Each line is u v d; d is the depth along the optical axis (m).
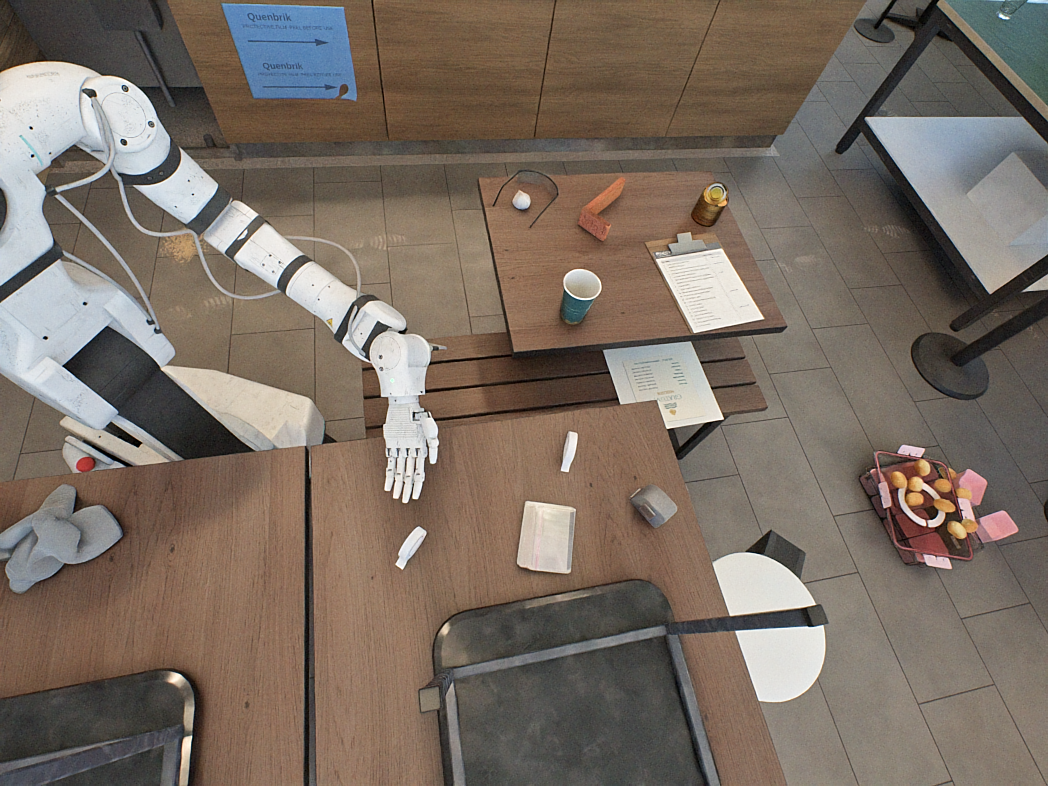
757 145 2.960
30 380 0.806
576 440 1.075
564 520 1.041
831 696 1.668
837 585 1.840
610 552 1.039
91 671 0.850
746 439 2.072
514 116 2.480
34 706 0.796
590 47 2.257
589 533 1.052
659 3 2.150
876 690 1.693
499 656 0.905
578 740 0.862
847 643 1.751
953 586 1.889
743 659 0.976
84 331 0.861
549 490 1.083
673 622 0.924
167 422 1.100
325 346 2.042
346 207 2.392
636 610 0.965
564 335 1.324
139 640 0.878
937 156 2.736
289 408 1.505
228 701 0.853
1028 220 2.360
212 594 0.923
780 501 1.965
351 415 1.920
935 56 3.728
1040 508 2.086
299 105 2.248
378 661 0.908
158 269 2.115
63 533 0.884
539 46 2.214
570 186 1.585
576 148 2.753
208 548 0.957
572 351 1.332
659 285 1.441
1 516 0.941
